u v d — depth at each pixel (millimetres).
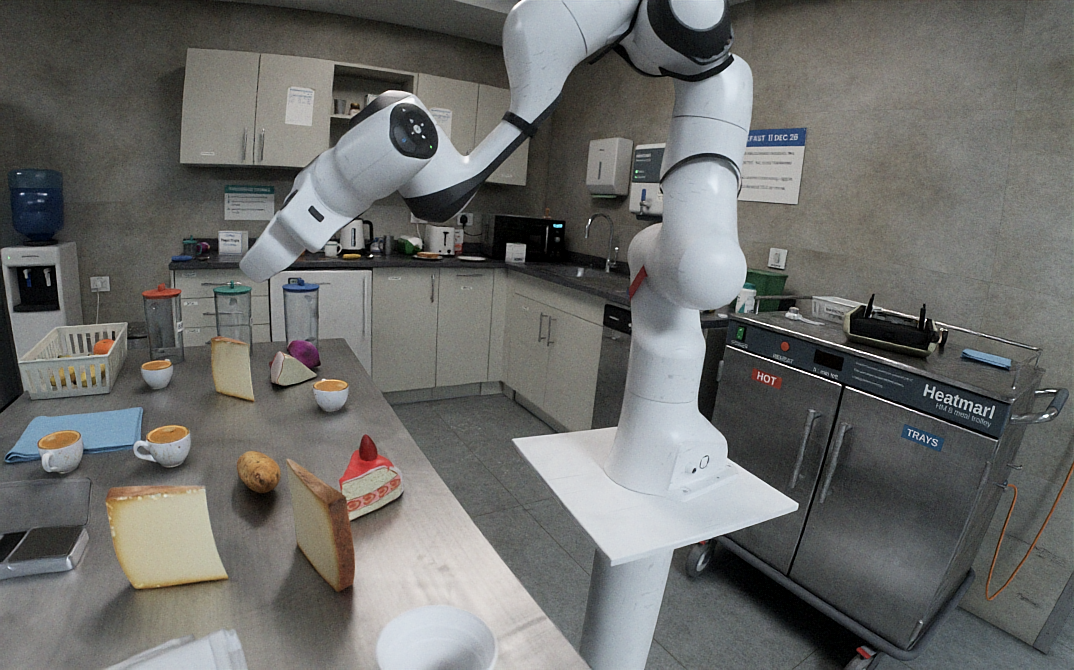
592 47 607
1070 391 1224
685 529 638
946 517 1035
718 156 613
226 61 2243
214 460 664
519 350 3112
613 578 778
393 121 504
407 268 2837
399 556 533
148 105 2306
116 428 683
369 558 522
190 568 424
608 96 3132
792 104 2054
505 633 441
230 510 560
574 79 3433
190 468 631
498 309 3219
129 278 2485
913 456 1116
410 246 3091
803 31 1950
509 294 3185
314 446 753
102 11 2021
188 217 2599
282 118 2487
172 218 2549
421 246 3141
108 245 2374
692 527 643
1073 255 1200
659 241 651
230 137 2368
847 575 1263
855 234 1874
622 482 737
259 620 405
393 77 2871
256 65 2333
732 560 1842
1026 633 1290
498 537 1895
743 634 1457
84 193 2227
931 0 1462
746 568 1795
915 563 1096
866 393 1229
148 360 1013
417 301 2918
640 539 611
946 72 1474
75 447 549
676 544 611
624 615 784
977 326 1489
